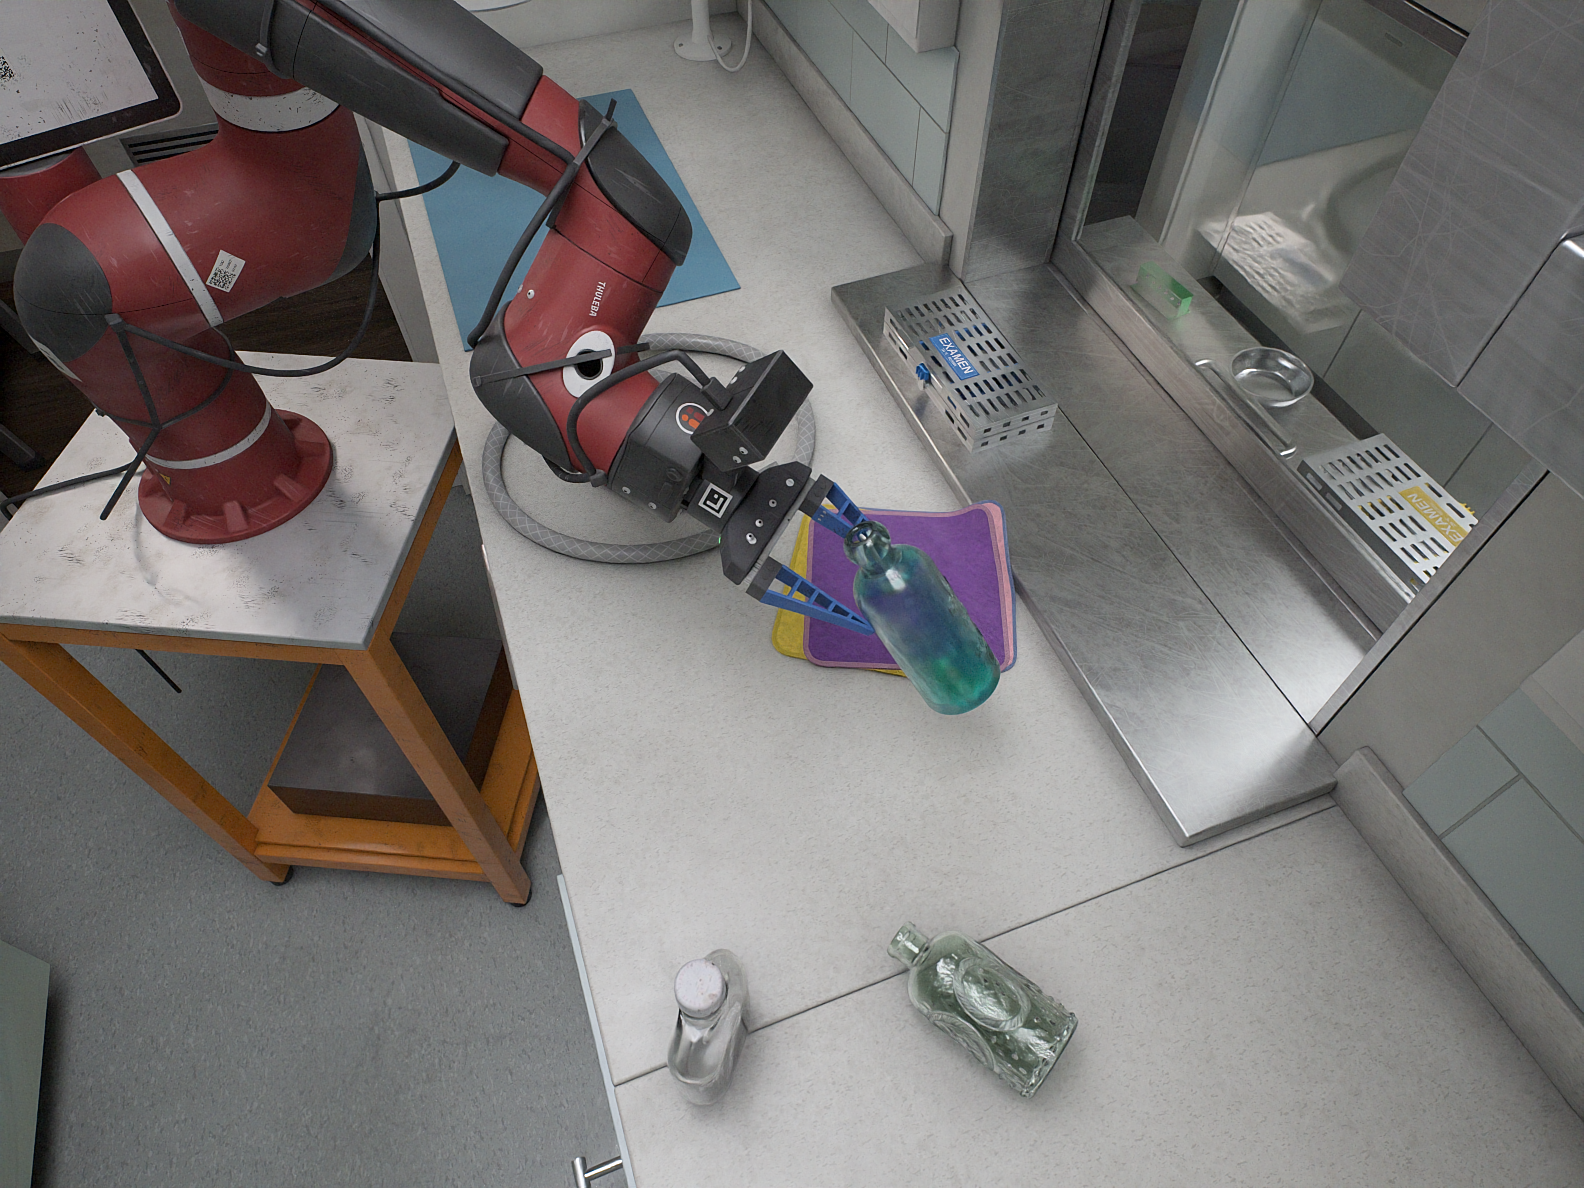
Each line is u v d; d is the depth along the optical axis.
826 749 0.822
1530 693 0.560
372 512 1.131
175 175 0.847
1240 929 0.731
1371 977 0.710
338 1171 1.434
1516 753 0.628
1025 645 0.882
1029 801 0.792
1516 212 0.224
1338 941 0.725
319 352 2.512
